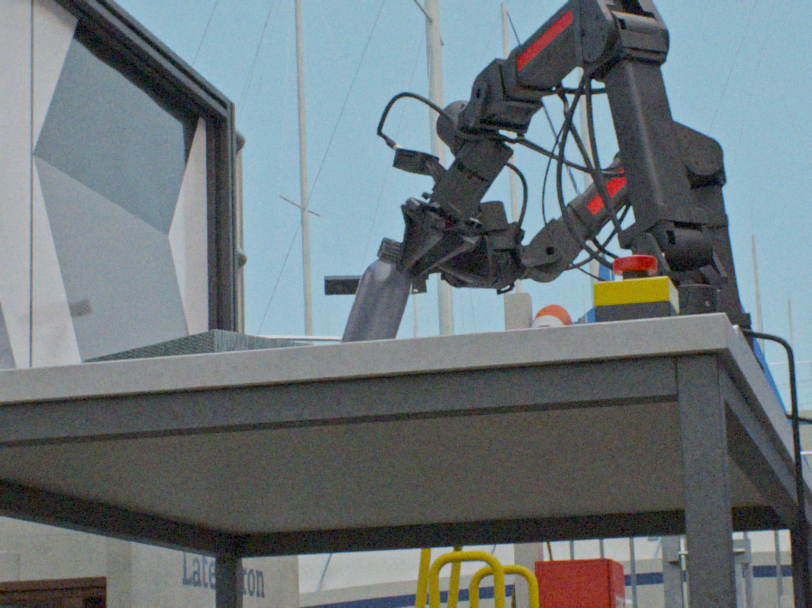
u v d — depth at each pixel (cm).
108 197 288.6
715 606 163.4
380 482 252.8
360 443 216.3
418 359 172.5
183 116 322.1
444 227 247.0
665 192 210.5
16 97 260.9
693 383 167.2
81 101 281.8
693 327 167.0
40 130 267.4
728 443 198.6
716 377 166.8
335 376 174.1
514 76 235.4
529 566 607.9
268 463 230.6
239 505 274.3
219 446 215.0
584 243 217.4
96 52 288.6
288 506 277.6
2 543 429.6
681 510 300.5
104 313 283.8
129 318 292.8
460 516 299.4
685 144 270.5
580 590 592.1
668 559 649.0
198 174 326.9
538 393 170.3
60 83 275.2
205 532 304.1
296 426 178.0
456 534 308.3
